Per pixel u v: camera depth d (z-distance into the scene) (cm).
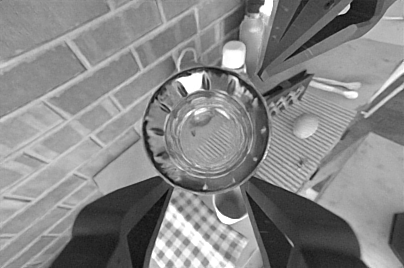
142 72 46.9
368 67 62.9
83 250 6.3
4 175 38.0
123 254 6.9
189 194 47.8
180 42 49.7
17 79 30.8
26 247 54.2
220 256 38.0
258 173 48.2
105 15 34.3
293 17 11.9
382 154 54.3
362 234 44.9
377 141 56.6
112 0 33.5
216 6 51.4
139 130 58.4
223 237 41.2
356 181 51.3
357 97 57.0
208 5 49.3
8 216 44.0
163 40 45.6
